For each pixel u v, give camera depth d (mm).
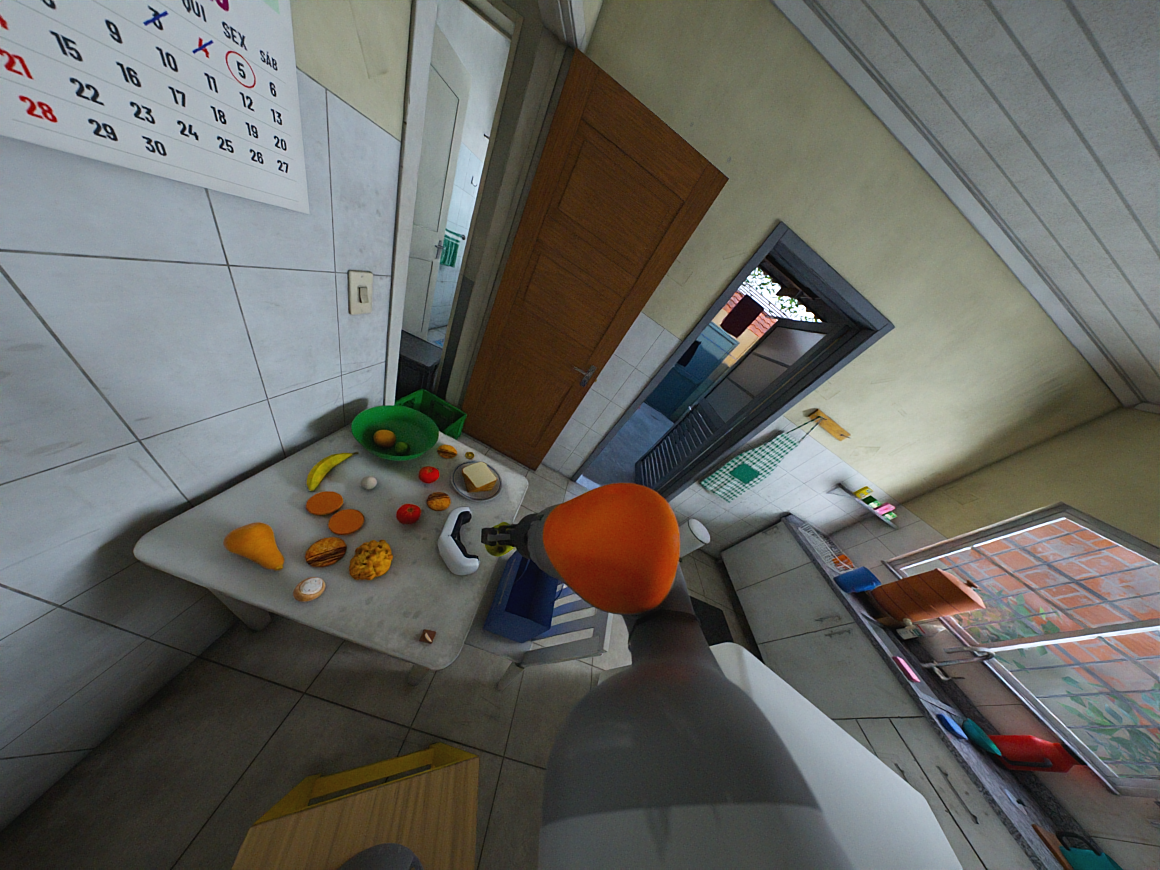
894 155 973
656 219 1118
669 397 5594
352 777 665
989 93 735
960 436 1536
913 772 1086
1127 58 562
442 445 960
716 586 2325
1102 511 1217
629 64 964
